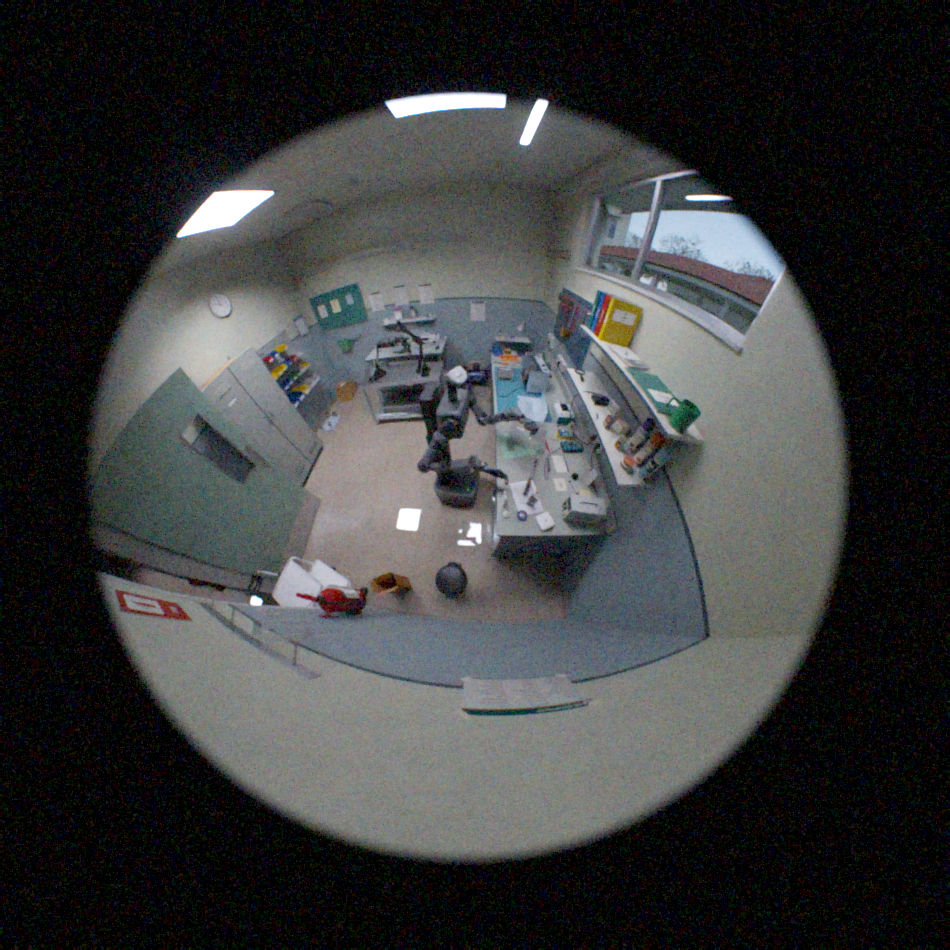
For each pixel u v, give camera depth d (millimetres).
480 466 1202
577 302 1303
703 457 490
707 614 369
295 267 1564
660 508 718
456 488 2070
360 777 81
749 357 240
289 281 1637
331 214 1086
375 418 2876
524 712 260
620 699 232
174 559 555
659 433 673
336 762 92
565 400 1806
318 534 2070
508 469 1398
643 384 616
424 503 2267
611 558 1064
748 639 184
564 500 1259
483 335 2792
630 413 934
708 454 466
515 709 274
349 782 69
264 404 1610
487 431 2815
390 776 94
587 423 1455
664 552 658
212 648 173
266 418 1643
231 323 1116
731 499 367
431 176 787
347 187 661
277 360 1937
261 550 1358
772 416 208
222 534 974
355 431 2941
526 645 781
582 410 1527
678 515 607
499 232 1488
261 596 1611
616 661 431
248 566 1185
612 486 1130
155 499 458
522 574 1833
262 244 953
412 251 1709
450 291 2214
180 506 640
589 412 1031
